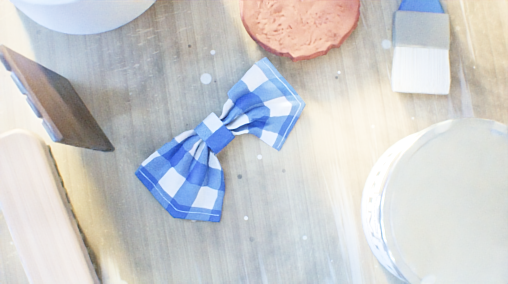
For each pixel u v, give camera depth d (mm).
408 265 487
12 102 594
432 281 487
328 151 592
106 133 593
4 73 595
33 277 542
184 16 598
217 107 594
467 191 490
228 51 596
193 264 587
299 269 587
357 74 595
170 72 595
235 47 596
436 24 587
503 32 598
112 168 591
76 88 595
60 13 520
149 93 594
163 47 596
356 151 592
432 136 491
